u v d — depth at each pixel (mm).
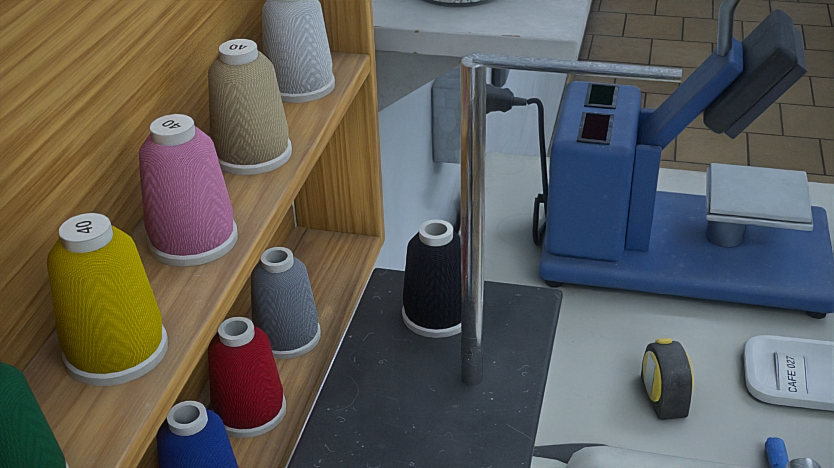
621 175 1189
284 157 548
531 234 1388
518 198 1460
